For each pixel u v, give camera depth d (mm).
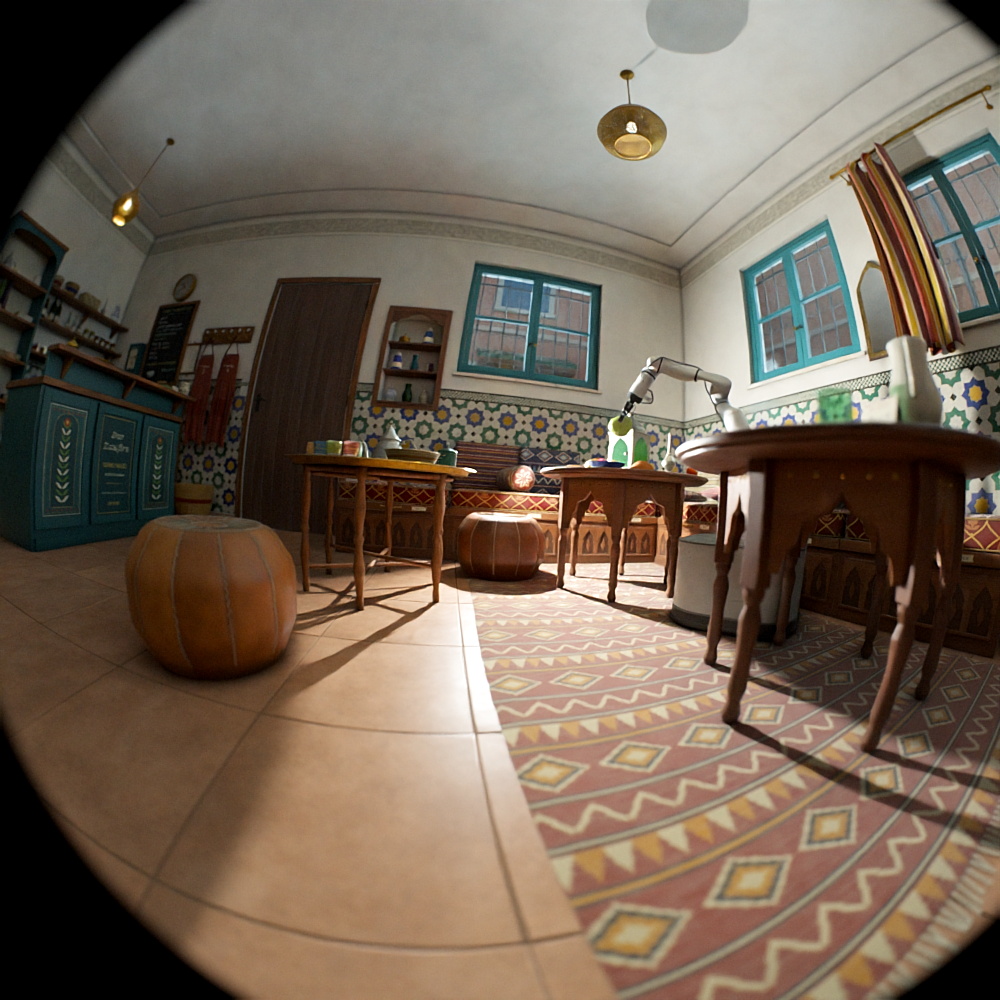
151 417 1199
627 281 3247
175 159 932
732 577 1069
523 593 1517
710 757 465
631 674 807
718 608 847
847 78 752
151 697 285
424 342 2723
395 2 566
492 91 1397
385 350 2573
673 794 385
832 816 264
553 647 962
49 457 440
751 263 2453
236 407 2170
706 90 1252
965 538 668
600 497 1535
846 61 635
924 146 742
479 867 248
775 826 281
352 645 793
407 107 1427
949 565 460
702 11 668
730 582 1071
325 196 2133
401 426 2627
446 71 1180
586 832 317
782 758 426
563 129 1764
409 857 240
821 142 1345
